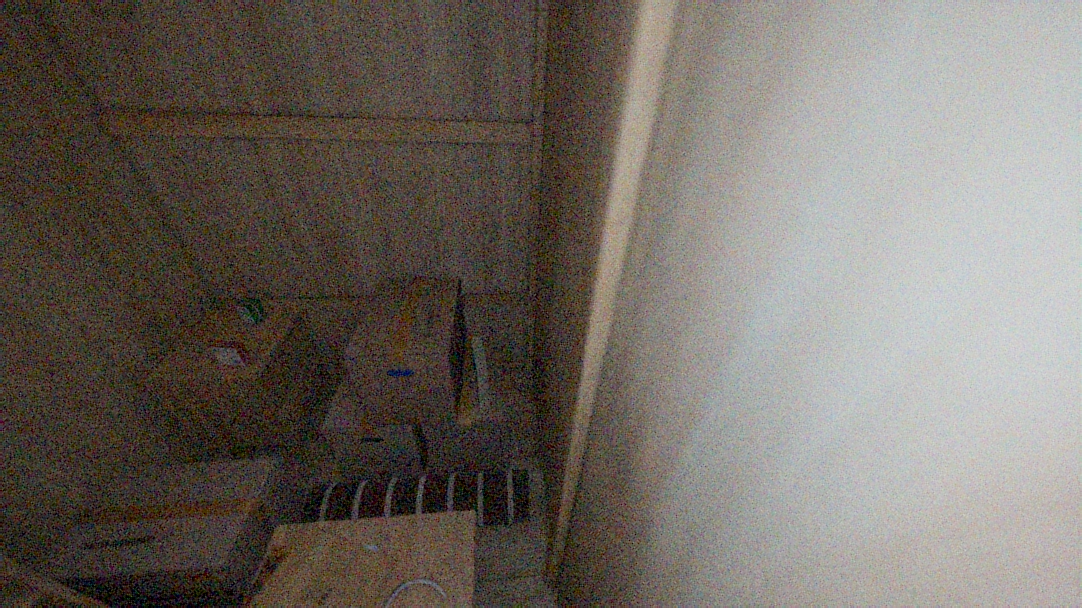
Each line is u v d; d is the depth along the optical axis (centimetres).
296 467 160.5
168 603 111.4
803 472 21.5
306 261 159.4
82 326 114.0
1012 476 12.7
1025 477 12.4
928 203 14.9
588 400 67.9
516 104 130.9
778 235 22.9
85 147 116.2
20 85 100.7
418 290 145.6
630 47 37.2
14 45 99.6
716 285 29.6
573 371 71.2
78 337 112.8
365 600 88.8
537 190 143.6
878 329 17.0
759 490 25.3
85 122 116.4
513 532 143.1
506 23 116.9
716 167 29.2
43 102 105.7
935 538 15.0
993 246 13.0
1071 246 11.2
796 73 21.2
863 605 18.1
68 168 111.4
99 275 119.2
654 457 42.8
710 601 31.8
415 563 95.9
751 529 26.2
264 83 120.2
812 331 20.6
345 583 91.4
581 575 86.8
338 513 128.9
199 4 107.4
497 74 124.9
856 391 18.2
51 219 106.8
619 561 57.2
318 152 134.0
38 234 103.7
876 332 17.1
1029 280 12.1
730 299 27.9
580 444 76.4
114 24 108.2
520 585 129.3
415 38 116.9
